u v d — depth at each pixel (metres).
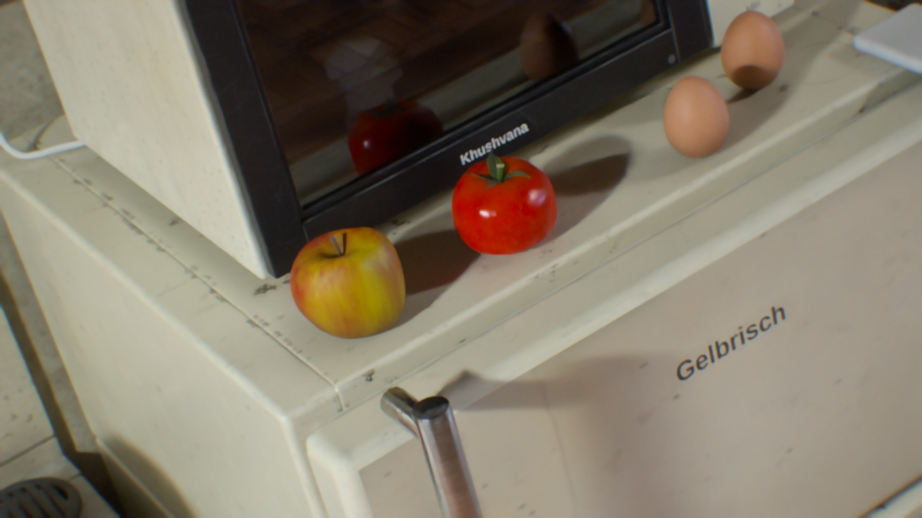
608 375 1.234
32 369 1.728
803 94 1.371
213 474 1.415
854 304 1.331
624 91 1.384
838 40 1.423
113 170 1.517
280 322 1.284
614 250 1.289
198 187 1.320
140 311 1.373
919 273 1.355
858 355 1.350
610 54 1.371
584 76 1.361
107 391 1.596
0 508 1.682
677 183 1.313
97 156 1.543
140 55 1.292
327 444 1.171
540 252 1.281
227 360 1.261
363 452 1.159
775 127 1.343
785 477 1.353
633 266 1.250
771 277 1.281
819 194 1.281
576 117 1.369
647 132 1.377
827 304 1.317
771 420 1.326
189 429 1.414
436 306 1.257
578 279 1.255
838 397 1.354
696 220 1.277
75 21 1.385
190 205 1.356
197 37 1.196
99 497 1.694
